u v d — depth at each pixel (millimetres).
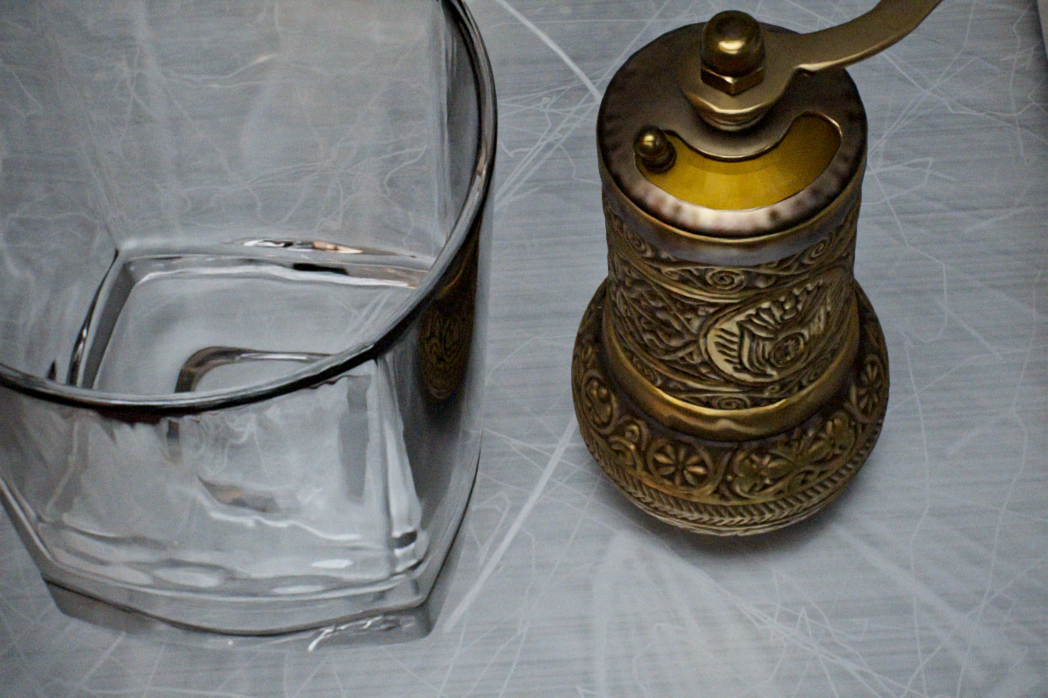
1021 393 421
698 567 406
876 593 403
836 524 409
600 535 410
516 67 462
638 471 390
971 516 409
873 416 393
